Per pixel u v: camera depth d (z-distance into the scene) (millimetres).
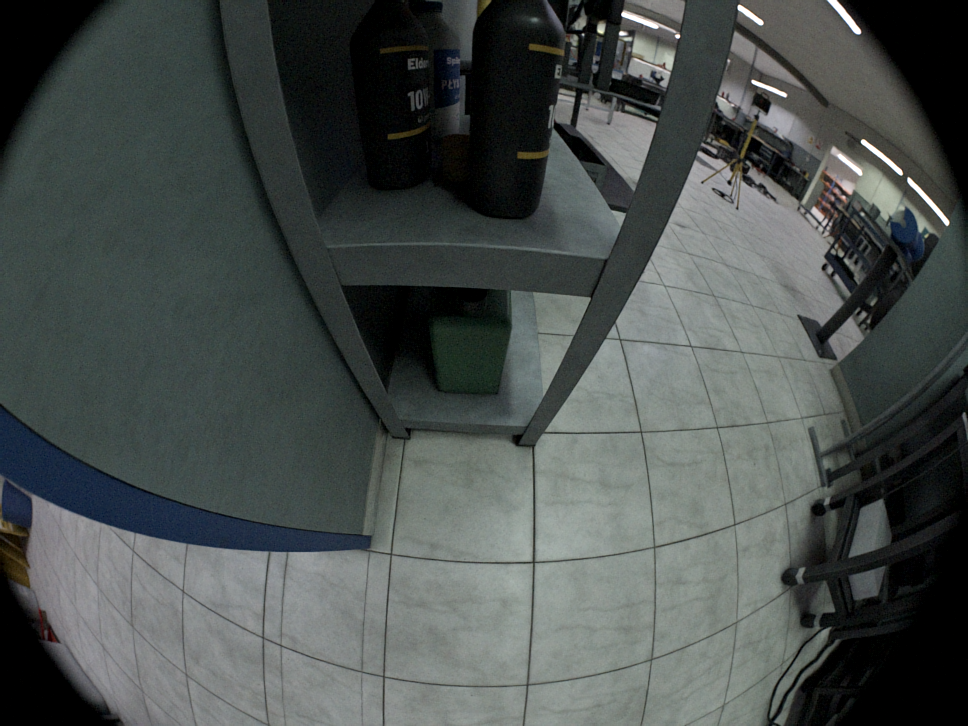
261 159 155
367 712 295
